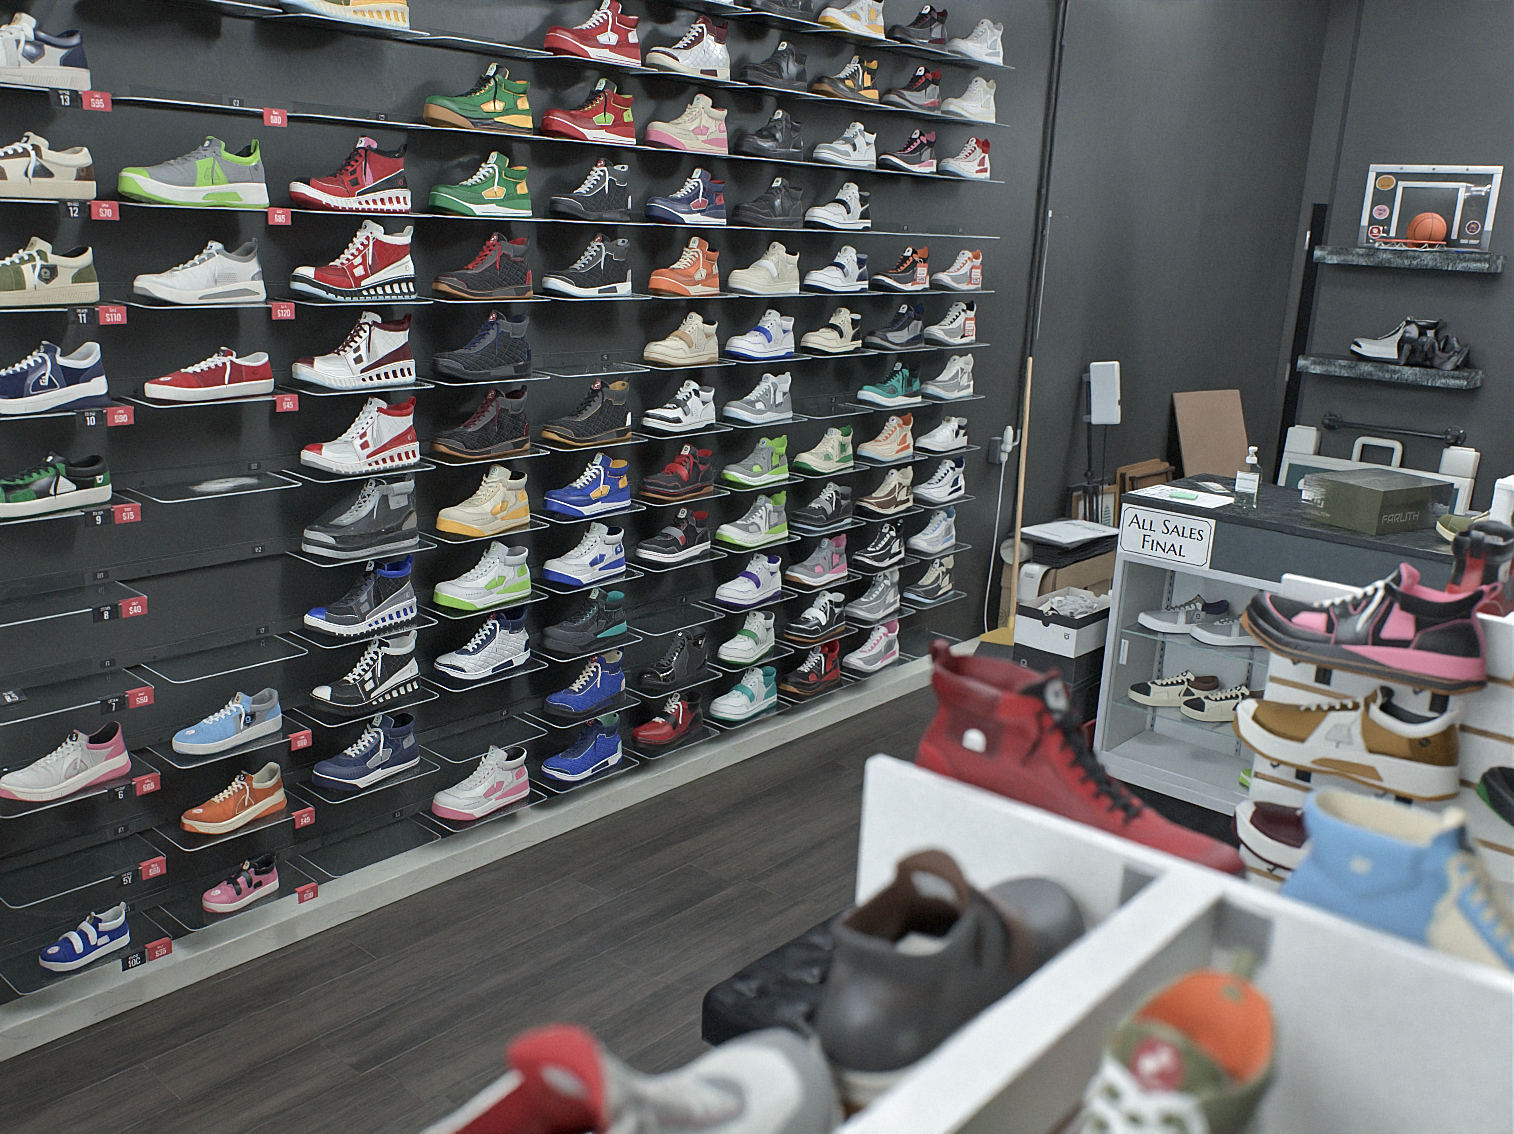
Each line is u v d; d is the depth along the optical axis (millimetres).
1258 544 3942
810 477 4515
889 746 4850
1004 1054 786
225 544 3135
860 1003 847
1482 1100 904
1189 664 4528
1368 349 5118
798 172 4402
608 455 4011
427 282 3404
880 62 4608
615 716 4111
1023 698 1151
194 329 2974
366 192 3064
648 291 3979
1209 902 978
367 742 3416
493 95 3281
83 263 2652
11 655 2819
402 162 3136
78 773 2832
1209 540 4034
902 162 4566
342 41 3100
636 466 4111
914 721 5105
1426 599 1720
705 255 3950
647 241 3954
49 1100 2766
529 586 3696
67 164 2576
